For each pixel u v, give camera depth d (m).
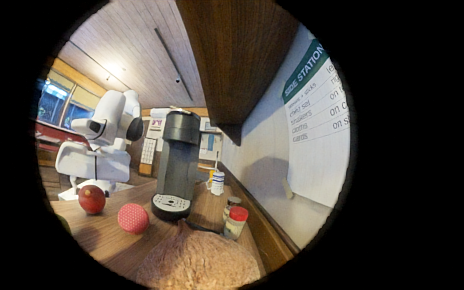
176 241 0.052
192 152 0.299
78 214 0.066
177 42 0.930
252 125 0.350
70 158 0.097
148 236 0.113
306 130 0.079
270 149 0.195
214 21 0.084
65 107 0.961
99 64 1.081
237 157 0.569
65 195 0.147
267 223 0.106
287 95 0.121
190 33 0.113
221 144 2.414
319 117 0.053
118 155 0.207
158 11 0.454
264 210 0.144
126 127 0.276
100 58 0.955
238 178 0.458
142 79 1.767
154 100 2.736
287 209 0.083
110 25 0.435
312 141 0.066
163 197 0.254
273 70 0.142
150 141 2.843
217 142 2.454
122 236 0.087
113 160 0.191
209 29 0.101
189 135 0.223
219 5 0.053
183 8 0.064
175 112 0.231
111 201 0.175
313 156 0.061
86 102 1.530
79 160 0.116
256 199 0.207
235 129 0.538
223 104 0.352
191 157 0.296
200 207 0.271
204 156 2.461
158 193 0.273
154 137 3.023
